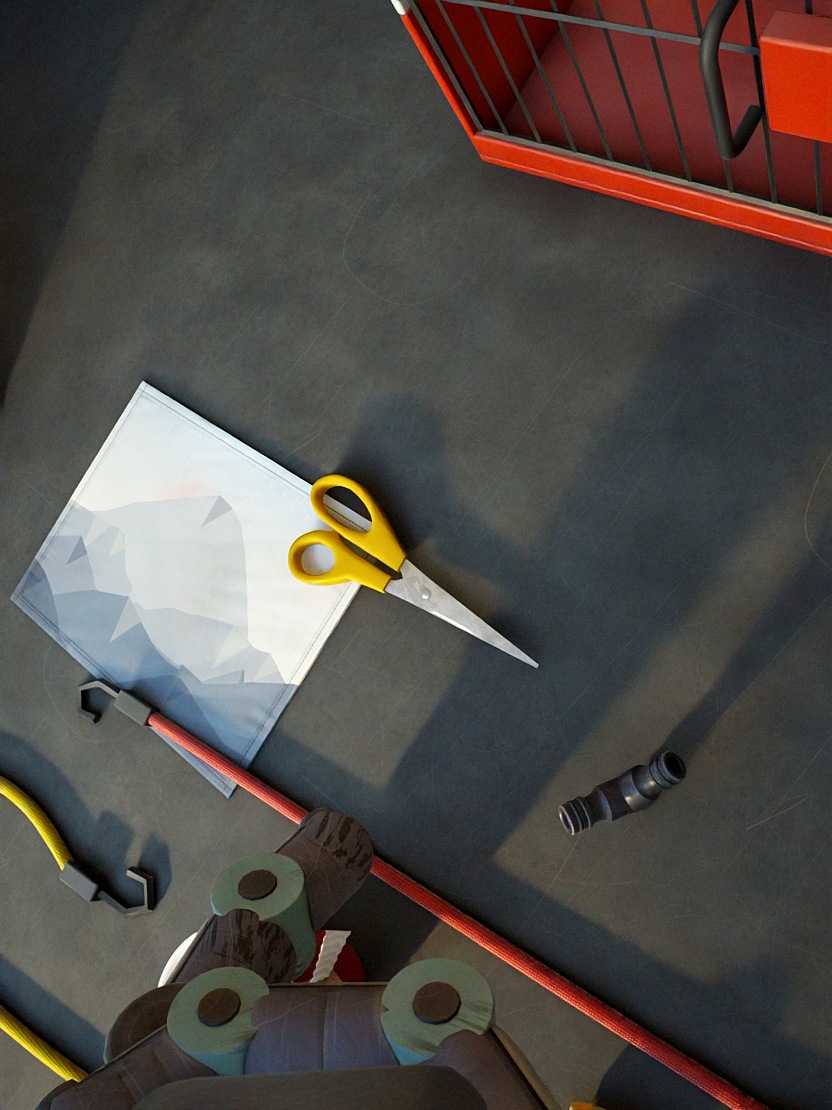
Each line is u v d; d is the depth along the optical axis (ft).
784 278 1.779
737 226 1.824
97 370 2.491
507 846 1.716
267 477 2.150
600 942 1.607
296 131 2.418
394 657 1.910
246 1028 0.379
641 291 1.895
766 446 1.711
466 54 1.764
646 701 1.681
